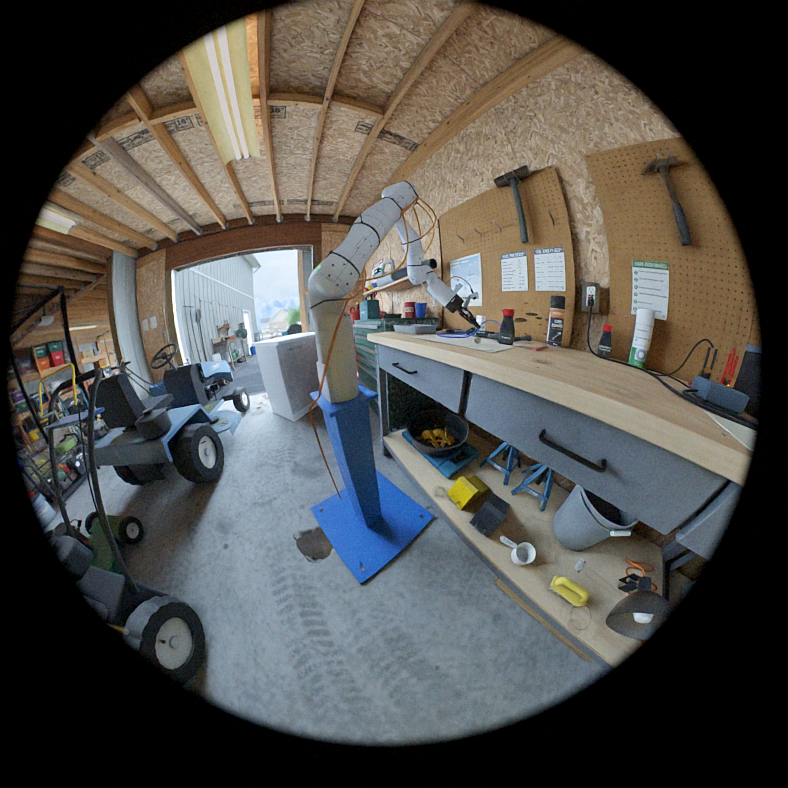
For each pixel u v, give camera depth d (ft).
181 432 1.780
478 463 2.409
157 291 2.885
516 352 1.156
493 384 1.024
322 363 1.155
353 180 3.476
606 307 0.859
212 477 2.027
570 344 1.425
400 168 3.191
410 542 1.682
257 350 4.631
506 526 1.231
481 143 1.117
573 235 0.918
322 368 1.162
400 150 2.436
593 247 0.752
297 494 2.467
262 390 7.427
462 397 1.358
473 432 3.369
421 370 1.805
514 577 0.598
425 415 3.499
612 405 0.298
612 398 0.306
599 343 0.934
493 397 1.035
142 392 2.764
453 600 0.738
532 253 1.522
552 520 1.004
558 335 1.366
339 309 1.203
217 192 2.089
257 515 1.818
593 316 1.050
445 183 2.288
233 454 3.131
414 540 1.708
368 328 4.029
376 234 1.029
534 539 0.904
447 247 2.923
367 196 4.831
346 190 3.968
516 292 1.972
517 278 1.876
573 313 1.272
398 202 1.046
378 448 3.867
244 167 1.755
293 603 0.639
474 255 2.429
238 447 3.425
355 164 2.887
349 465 1.376
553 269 1.334
